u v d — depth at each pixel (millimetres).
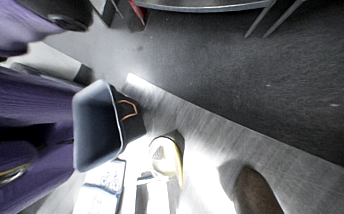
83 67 1819
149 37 1505
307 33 886
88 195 326
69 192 376
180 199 241
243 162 210
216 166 223
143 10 1547
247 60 972
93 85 225
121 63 1663
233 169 213
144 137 306
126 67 1605
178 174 116
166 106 294
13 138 317
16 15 144
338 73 803
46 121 282
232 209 208
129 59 1605
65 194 380
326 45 844
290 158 193
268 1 786
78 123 223
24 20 149
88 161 201
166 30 1400
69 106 285
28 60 1441
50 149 319
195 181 234
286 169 193
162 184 261
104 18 1787
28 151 255
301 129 798
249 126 879
